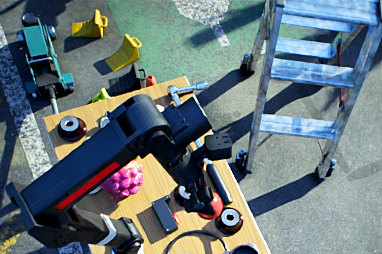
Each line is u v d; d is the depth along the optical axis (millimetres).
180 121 601
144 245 1038
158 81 2085
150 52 2133
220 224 1062
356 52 2301
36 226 574
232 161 1998
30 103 1963
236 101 2106
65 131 1074
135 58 2092
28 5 2132
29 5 2133
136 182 998
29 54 1965
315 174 2010
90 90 2023
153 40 2158
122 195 995
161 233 1053
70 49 2081
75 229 663
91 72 2055
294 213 1953
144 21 2189
